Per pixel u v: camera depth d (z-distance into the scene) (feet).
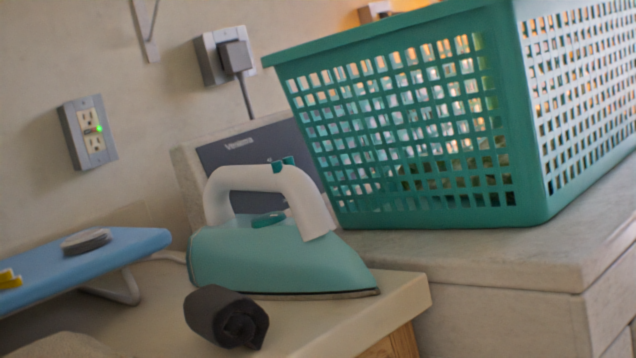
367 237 2.778
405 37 2.342
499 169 2.289
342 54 2.579
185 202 3.485
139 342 2.224
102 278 3.351
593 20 2.571
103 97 3.611
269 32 4.399
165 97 3.870
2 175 3.218
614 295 1.996
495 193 2.636
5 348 2.515
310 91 2.784
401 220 2.714
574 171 2.446
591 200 2.417
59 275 2.345
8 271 2.245
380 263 2.473
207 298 1.945
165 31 3.886
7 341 2.609
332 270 2.157
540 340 2.012
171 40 3.911
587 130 2.532
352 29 2.442
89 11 3.570
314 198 2.197
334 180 2.898
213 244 2.522
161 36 3.867
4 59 3.245
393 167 2.630
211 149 3.419
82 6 3.543
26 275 2.466
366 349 2.007
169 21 3.906
